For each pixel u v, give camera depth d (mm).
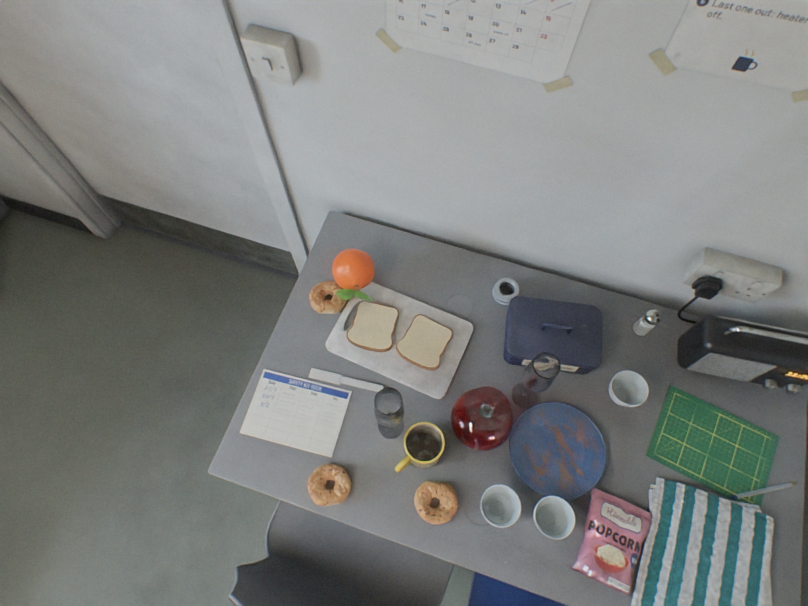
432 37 878
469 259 1366
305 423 1196
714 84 794
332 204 1439
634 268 1254
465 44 869
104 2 1165
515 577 1077
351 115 1107
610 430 1194
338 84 1041
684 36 745
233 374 2003
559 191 1105
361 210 1419
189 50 1211
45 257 2202
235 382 1991
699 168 938
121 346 2048
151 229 2231
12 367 2015
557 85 881
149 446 1898
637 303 1317
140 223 2212
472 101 970
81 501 1825
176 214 2020
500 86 921
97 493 1836
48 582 1728
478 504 1132
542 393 1227
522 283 1339
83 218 2110
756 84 773
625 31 767
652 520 1096
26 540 1777
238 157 1534
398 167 1208
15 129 1692
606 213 1118
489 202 1212
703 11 709
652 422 1201
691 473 1154
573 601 1060
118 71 1364
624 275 1292
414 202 1307
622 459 1169
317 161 1288
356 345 1252
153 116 1491
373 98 1044
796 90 761
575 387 1233
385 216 1406
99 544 1772
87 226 2177
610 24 765
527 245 1313
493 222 1275
